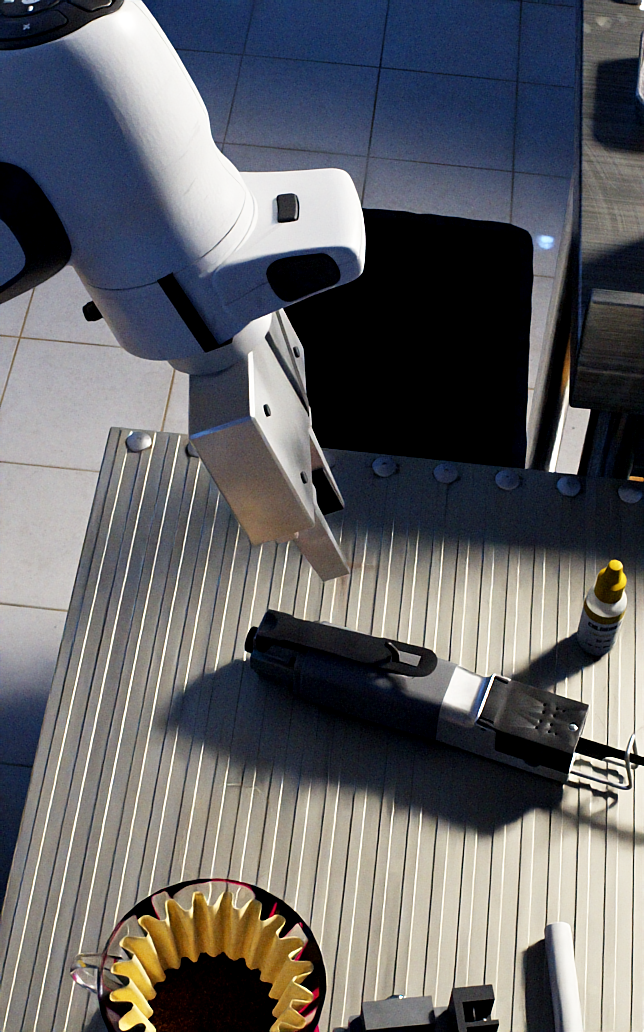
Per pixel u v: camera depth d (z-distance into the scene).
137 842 1.057
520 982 1.013
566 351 1.810
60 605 2.114
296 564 1.186
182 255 0.818
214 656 1.138
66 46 0.746
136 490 1.216
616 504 1.227
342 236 0.835
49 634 2.089
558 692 1.133
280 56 2.753
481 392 1.685
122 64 0.760
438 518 1.213
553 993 0.998
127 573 1.175
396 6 2.845
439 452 1.762
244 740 1.103
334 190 0.859
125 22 0.761
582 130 1.358
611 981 1.015
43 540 2.171
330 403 1.721
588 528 1.214
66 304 2.411
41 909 1.028
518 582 1.185
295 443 0.915
